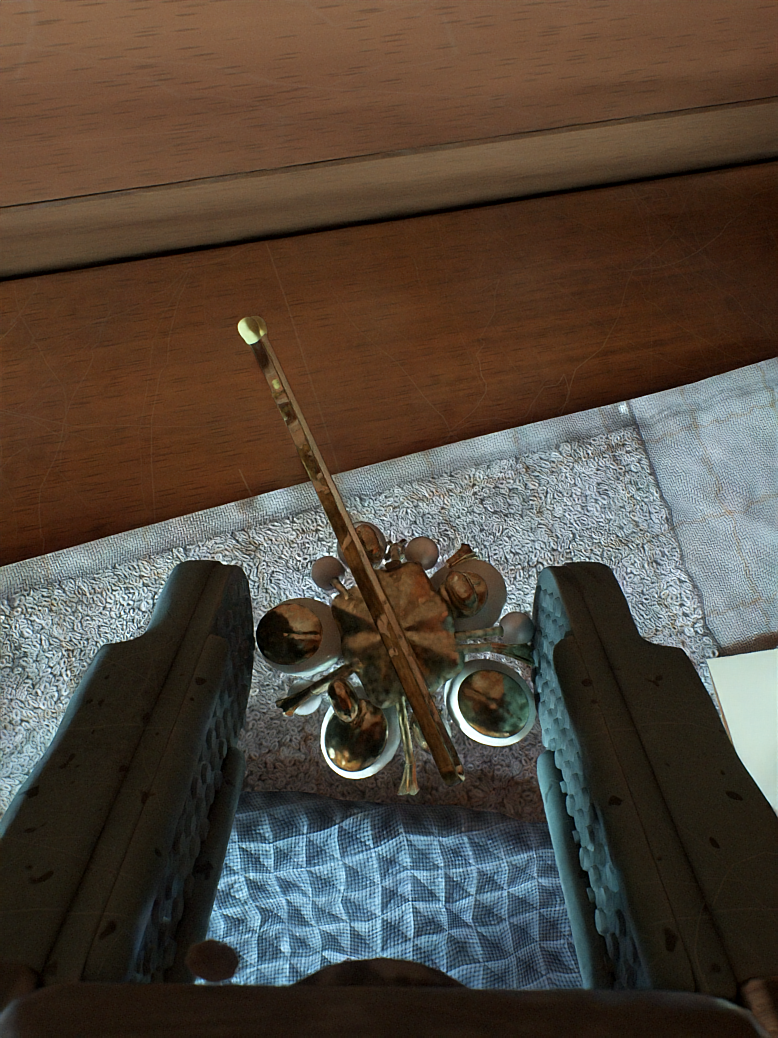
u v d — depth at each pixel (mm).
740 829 70
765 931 61
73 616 175
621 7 153
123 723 84
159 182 174
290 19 137
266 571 181
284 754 174
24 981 57
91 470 185
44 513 183
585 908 88
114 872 68
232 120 159
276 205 193
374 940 161
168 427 189
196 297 196
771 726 182
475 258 205
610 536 192
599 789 78
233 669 114
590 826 90
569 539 190
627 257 210
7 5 122
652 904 65
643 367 205
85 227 184
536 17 150
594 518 192
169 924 81
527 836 166
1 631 173
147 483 186
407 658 116
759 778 181
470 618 125
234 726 115
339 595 125
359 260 202
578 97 178
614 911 78
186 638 99
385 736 121
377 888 161
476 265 205
